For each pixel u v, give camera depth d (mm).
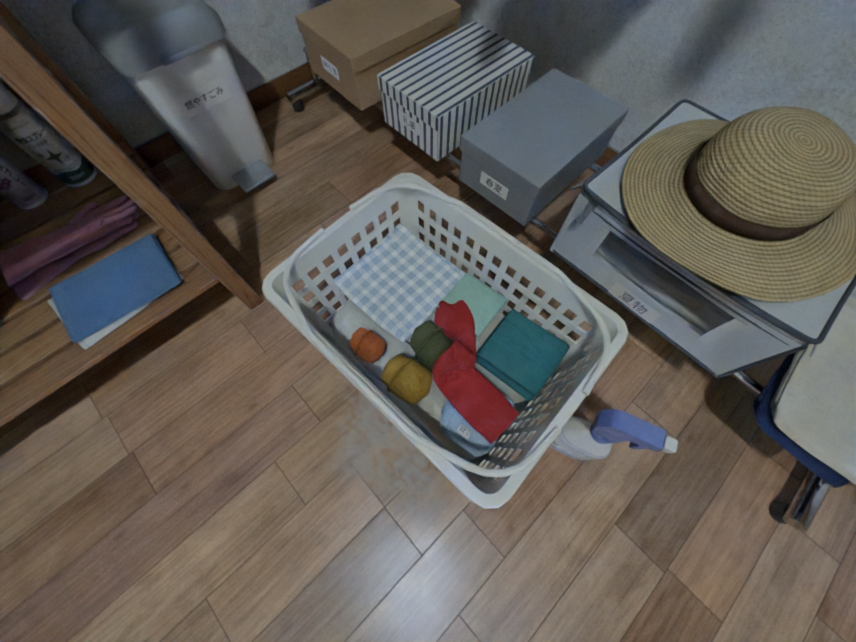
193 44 688
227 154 896
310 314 665
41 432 707
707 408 732
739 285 472
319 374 758
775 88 657
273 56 1039
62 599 595
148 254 692
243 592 601
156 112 756
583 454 616
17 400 589
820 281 476
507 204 735
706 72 716
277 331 799
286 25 1009
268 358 772
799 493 628
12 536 633
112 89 845
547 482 673
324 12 854
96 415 721
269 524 642
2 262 684
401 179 630
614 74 842
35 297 669
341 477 675
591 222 601
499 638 577
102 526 640
